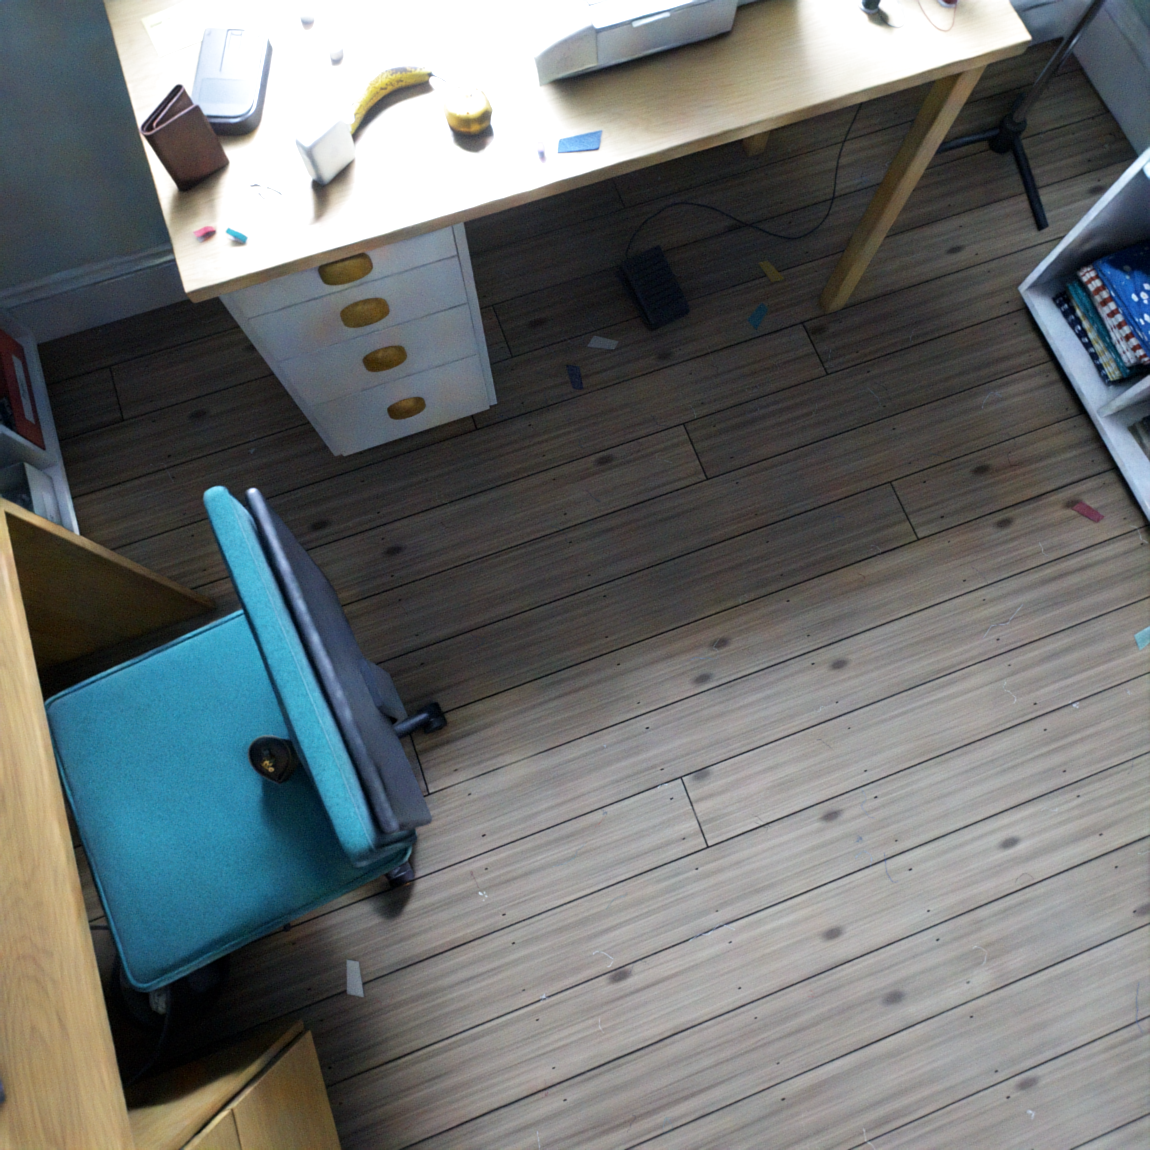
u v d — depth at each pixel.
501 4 1.184
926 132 1.364
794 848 1.603
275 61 1.152
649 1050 1.508
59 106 1.374
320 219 1.088
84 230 1.628
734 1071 1.502
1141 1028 1.531
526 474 1.790
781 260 1.936
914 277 1.930
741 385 1.853
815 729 1.661
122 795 1.165
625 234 1.947
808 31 1.181
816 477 1.800
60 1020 0.842
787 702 1.674
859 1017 1.528
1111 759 1.656
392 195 1.099
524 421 1.821
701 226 1.956
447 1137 1.468
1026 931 1.571
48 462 1.686
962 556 1.759
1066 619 1.728
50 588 1.320
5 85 1.311
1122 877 1.598
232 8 1.174
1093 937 1.570
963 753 1.654
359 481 1.779
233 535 0.815
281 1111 1.228
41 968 0.854
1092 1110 1.495
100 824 1.148
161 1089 1.294
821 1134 1.479
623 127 1.133
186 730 1.194
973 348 1.886
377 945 1.546
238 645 1.221
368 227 1.086
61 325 1.821
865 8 1.186
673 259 1.932
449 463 1.793
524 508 1.770
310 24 1.169
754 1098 1.492
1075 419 1.845
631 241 1.938
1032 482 1.804
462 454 1.799
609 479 1.791
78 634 1.552
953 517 1.781
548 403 1.833
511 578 1.730
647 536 1.759
